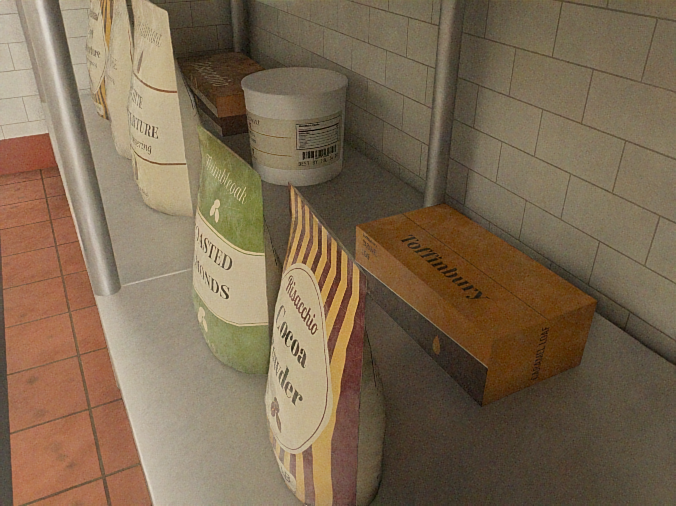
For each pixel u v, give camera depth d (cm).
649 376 74.3
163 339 80.7
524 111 93.9
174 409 69.7
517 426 67.3
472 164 108.6
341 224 109.0
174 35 188.1
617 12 75.5
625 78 76.7
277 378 56.1
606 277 86.9
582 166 86.1
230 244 67.6
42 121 182.4
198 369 75.6
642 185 78.0
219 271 69.6
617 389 72.3
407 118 124.4
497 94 98.5
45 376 106.6
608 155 81.7
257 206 62.9
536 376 72.4
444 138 104.8
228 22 193.7
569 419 68.2
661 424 67.5
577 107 84.5
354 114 144.9
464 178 111.7
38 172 185.9
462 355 70.7
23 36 170.1
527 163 96.0
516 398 71.1
